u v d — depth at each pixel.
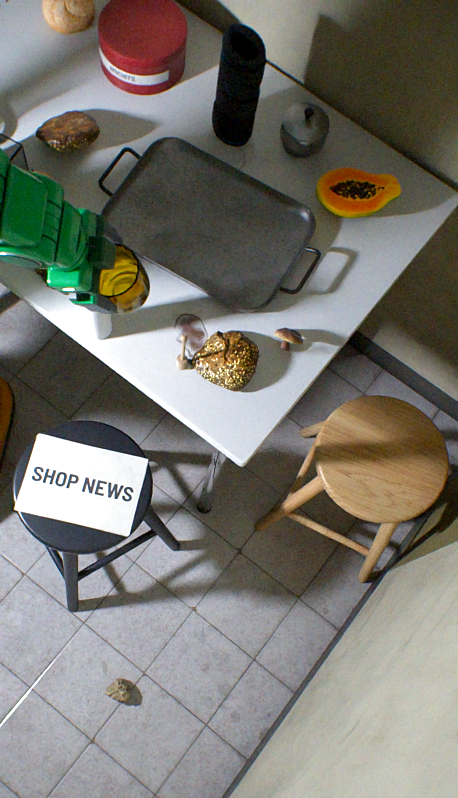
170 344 1.324
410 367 2.064
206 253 1.380
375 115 1.464
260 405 1.301
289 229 1.407
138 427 2.054
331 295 1.376
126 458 1.555
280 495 2.025
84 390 2.075
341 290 1.380
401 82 1.366
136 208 1.397
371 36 1.332
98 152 1.431
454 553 1.428
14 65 1.476
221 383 1.288
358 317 1.366
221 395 1.302
